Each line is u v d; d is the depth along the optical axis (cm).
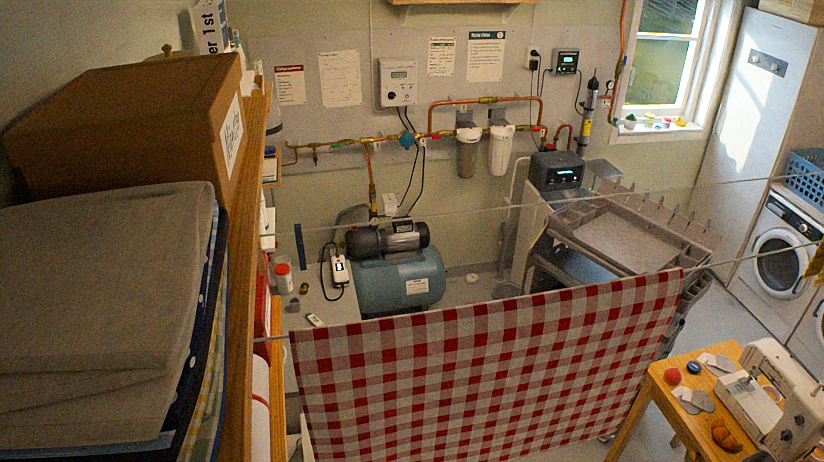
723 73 293.7
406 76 243.9
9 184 44.3
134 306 29.1
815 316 244.4
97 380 24.1
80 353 25.4
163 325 27.9
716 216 324.4
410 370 55.3
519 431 68.9
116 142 43.4
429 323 53.1
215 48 129.3
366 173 282.6
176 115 43.3
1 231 35.6
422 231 277.5
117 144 43.5
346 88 250.4
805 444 124.8
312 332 50.8
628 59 274.7
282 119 252.3
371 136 260.4
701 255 194.2
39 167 43.4
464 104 269.7
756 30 263.2
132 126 42.9
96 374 24.5
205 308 33.7
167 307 29.3
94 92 51.0
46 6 52.8
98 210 38.2
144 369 25.0
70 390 23.3
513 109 277.7
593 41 263.7
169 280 31.5
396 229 273.7
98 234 35.4
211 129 44.7
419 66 252.3
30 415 21.9
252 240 48.2
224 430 30.1
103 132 42.6
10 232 35.5
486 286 333.0
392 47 243.7
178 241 34.9
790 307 267.6
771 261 299.3
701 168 333.8
